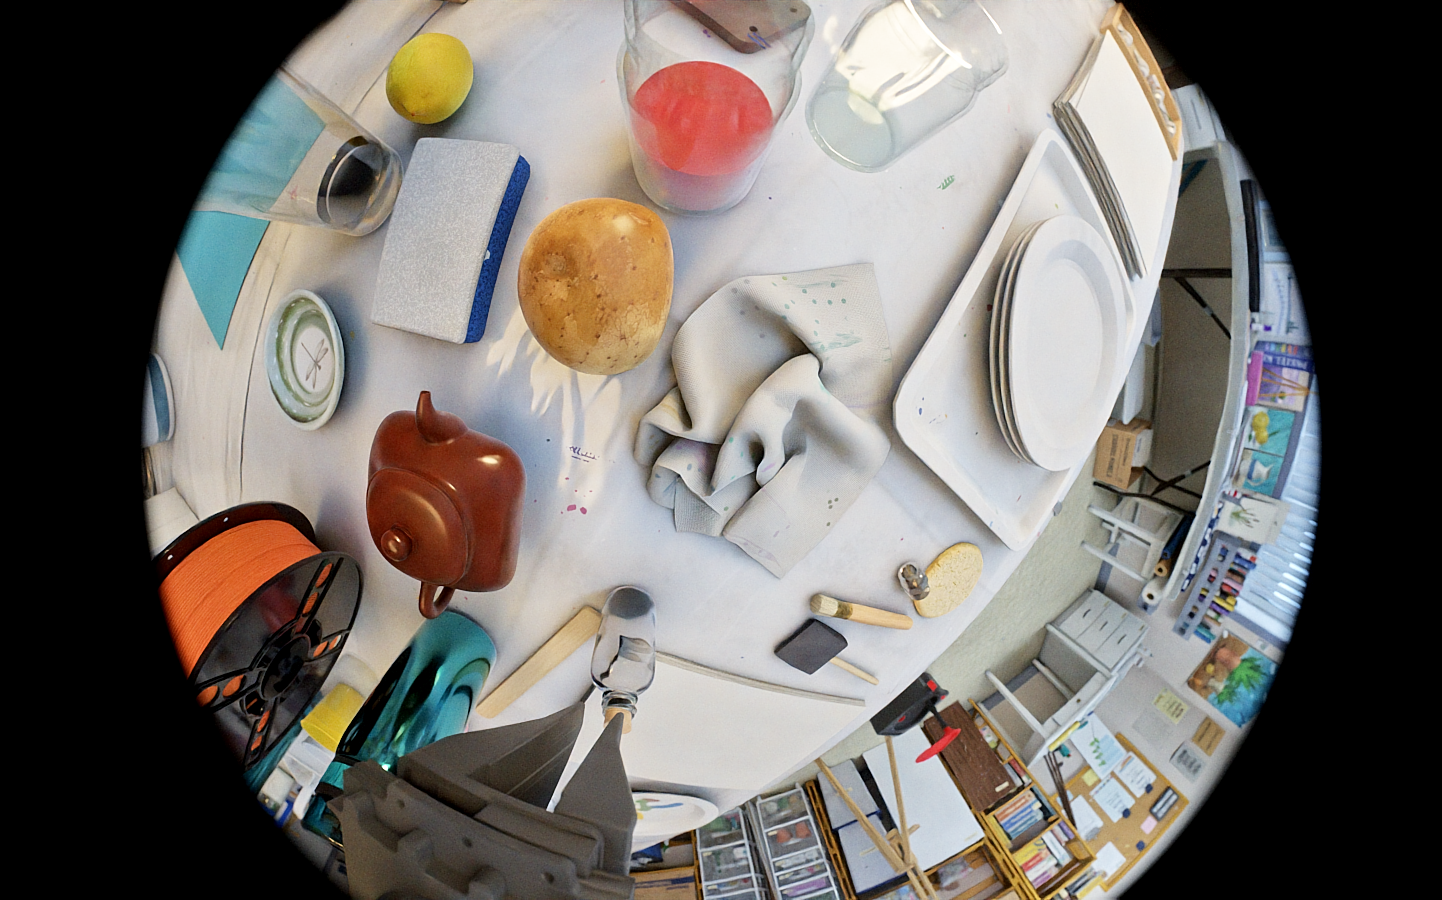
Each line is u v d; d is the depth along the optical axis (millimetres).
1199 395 899
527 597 218
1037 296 193
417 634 177
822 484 229
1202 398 884
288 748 127
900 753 1689
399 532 113
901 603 286
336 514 171
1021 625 1701
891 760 1395
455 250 126
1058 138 160
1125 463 1183
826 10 130
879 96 157
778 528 218
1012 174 186
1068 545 1559
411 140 116
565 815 51
